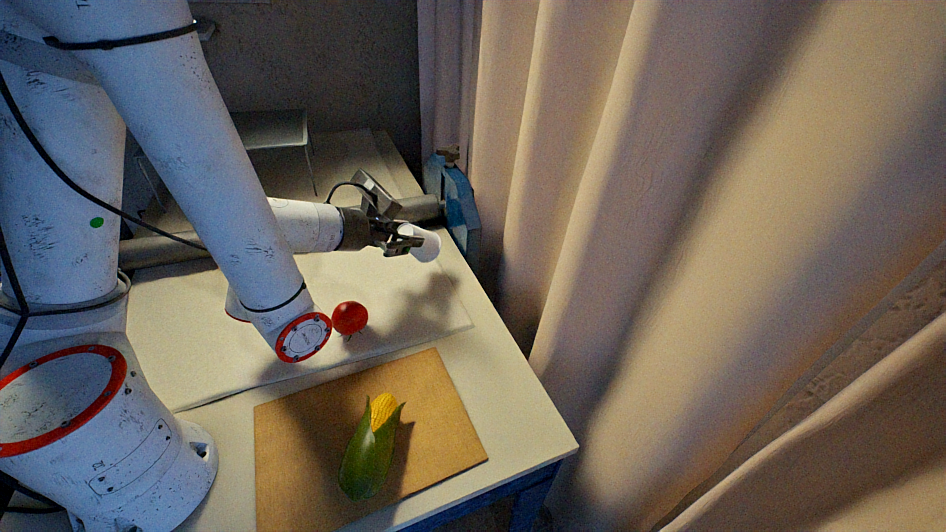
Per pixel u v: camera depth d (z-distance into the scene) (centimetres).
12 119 33.8
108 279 44.4
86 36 25.8
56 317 40.6
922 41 25.9
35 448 32.2
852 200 31.4
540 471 63.8
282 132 102.1
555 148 74.0
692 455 56.0
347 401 58.9
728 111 46.0
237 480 49.9
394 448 51.8
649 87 46.7
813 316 37.5
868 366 41.6
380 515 47.6
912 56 26.5
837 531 40.5
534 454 54.4
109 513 40.7
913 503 34.2
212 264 82.4
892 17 27.7
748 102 44.2
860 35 30.5
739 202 44.9
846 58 31.6
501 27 79.5
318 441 53.9
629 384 72.4
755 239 39.7
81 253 40.4
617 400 77.2
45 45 31.6
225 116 33.9
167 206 99.4
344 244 61.0
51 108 34.2
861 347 41.8
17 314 38.5
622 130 50.8
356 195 108.6
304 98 151.8
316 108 155.7
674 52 44.1
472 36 101.6
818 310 37.0
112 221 42.2
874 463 38.6
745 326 42.1
